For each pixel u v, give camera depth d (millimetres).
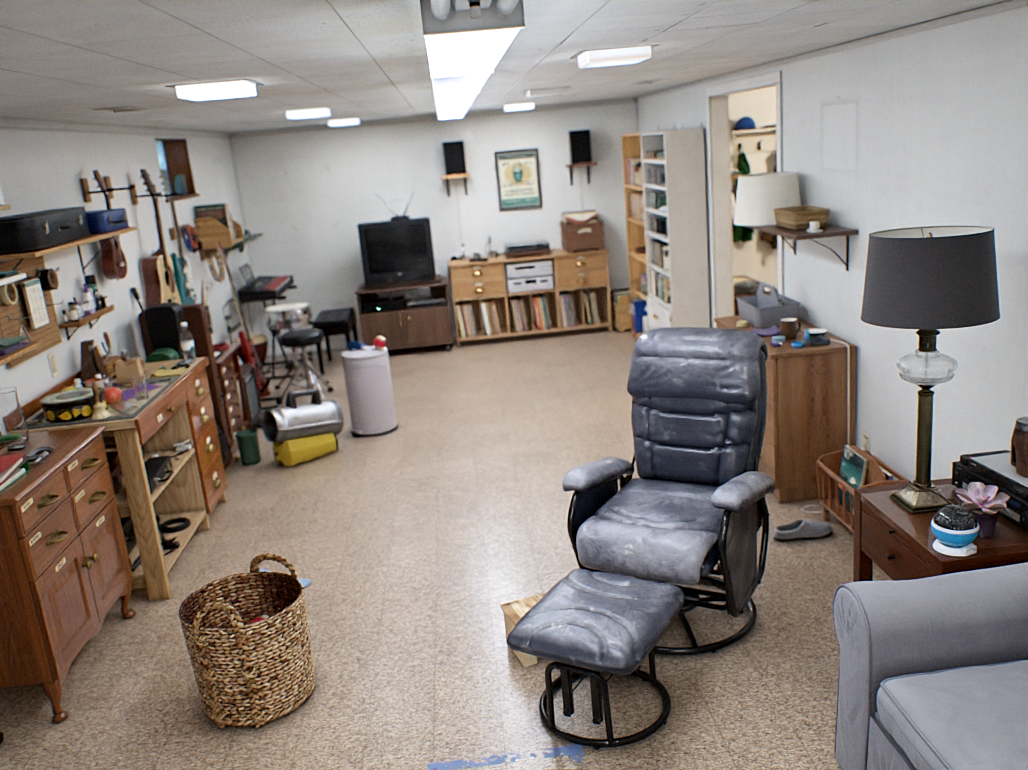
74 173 4857
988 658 2439
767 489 3360
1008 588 2457
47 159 4545
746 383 3468
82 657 3681
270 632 3054
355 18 2074
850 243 4338
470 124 8607
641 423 3682
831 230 4288
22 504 3075
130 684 3455
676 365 3590
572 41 2970
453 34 1941
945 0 2773
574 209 8890
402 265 8336
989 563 2685
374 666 3428
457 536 4503
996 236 3167
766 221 4727
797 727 2874
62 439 3642
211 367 5525
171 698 3339
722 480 3528
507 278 8680
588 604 2945
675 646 3382
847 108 4219
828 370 4386
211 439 5004
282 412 5667
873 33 3779
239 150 8500
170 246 6372
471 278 8541
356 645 3586
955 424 3565
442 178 8444
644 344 3682
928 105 3518
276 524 4854
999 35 3033
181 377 4590
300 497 5211
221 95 3374
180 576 4335
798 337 4610
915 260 2705
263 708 3104
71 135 4870
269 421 5779
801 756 2743
